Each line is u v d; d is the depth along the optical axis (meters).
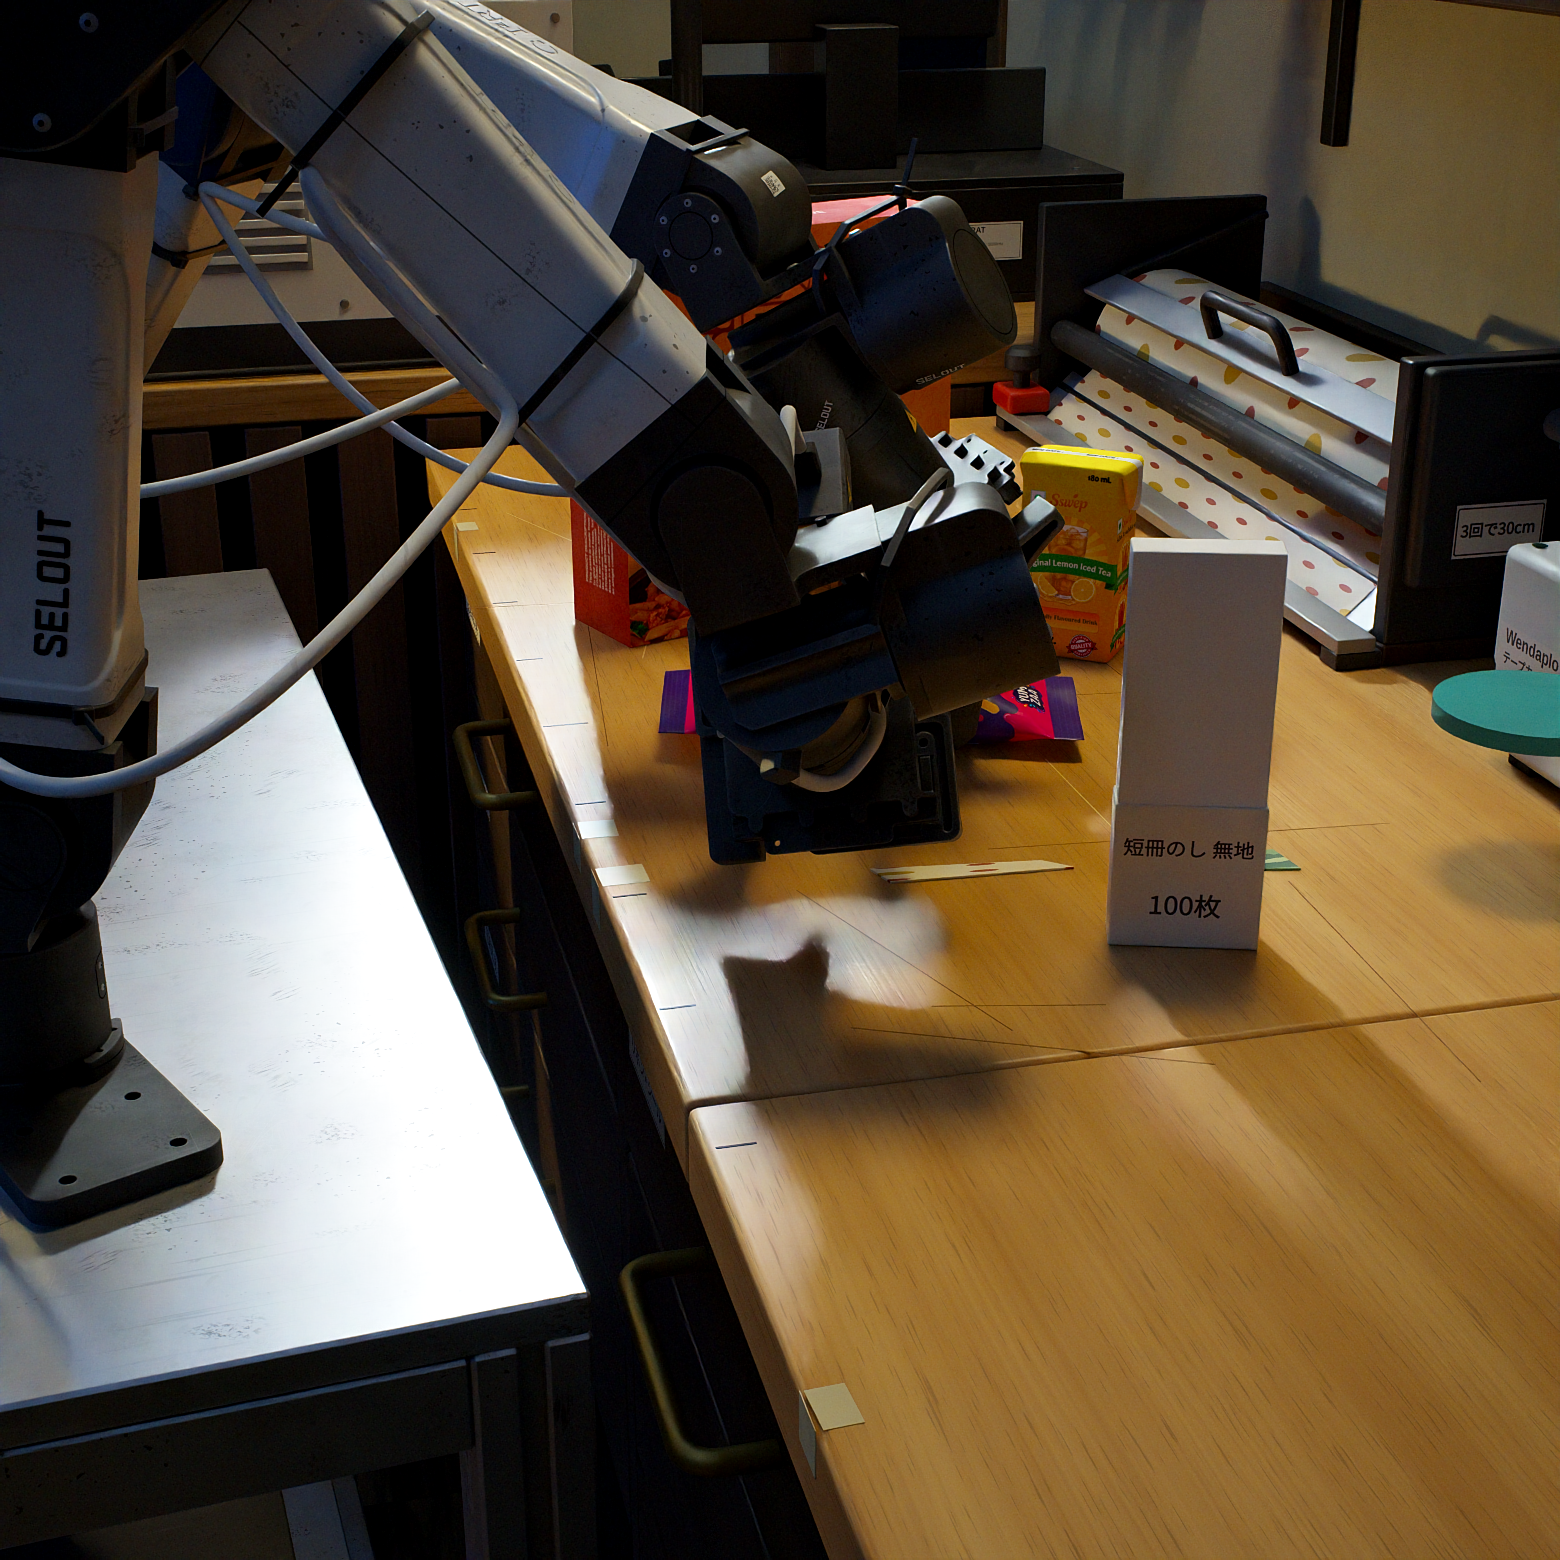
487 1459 0.746
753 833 0.887
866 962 0.884
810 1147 0.760
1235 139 1.763
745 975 0.874
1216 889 0.883
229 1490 0.721
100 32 0.675
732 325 1.196
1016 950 0.893
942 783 0.892
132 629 0.796
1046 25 2.133
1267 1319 0.671
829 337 0.982
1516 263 1.397
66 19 0.674
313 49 0.694
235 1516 1.478
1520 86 1.375
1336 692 1.159
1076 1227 0.715
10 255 0.717
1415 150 1.501
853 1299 0.681
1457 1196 0.731
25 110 0.683
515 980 1.540
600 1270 1.230
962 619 0.770
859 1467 0.611
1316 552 1.282
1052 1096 0.790
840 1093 0.792
